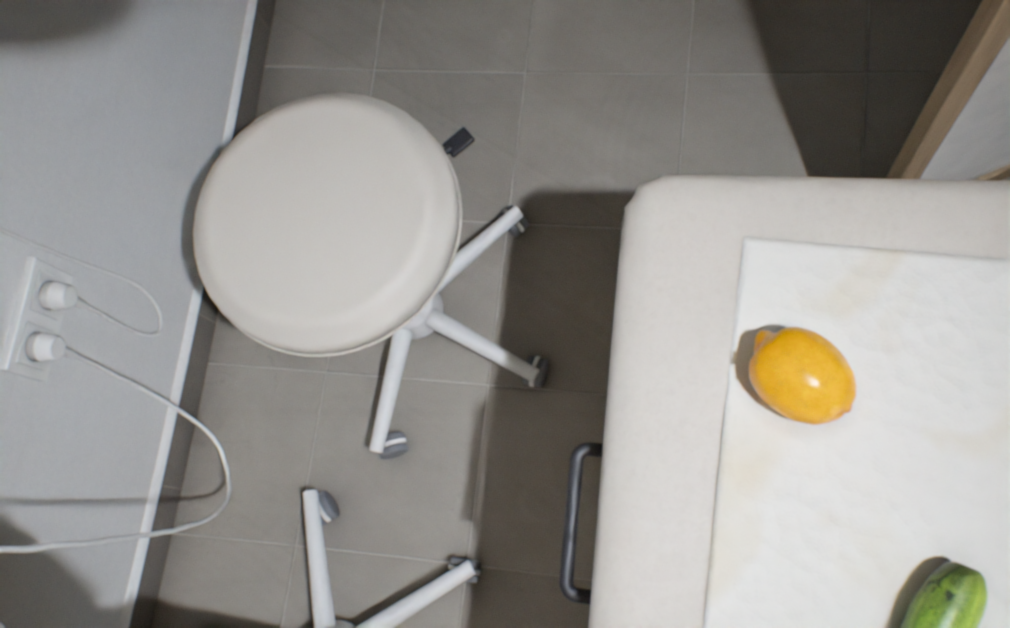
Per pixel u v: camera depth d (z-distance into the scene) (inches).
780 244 35.60
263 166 48.13
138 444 61.72
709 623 32.59
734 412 34.27
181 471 66.28
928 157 46.82
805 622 32.11
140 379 61.38
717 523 33.38
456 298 66.78
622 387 35.49
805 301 34.89
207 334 68.33
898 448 33.04
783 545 32.84
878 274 34.70
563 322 64.94
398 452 63.07
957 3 66.08
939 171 51.04
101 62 55.85
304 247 46.50
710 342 35.11
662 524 33.74
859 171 64.17
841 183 36.21
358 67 73.12
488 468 63.17
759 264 35.54
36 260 50.82
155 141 61.39
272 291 46.24
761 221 36.06
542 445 62.95
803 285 35.05
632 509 34.09
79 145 54.30
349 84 72.88
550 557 60.97
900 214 35.17
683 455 34.27
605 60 69.63
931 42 65.67
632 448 34.66
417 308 46.54
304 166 47.69
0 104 48.49
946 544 32.03
